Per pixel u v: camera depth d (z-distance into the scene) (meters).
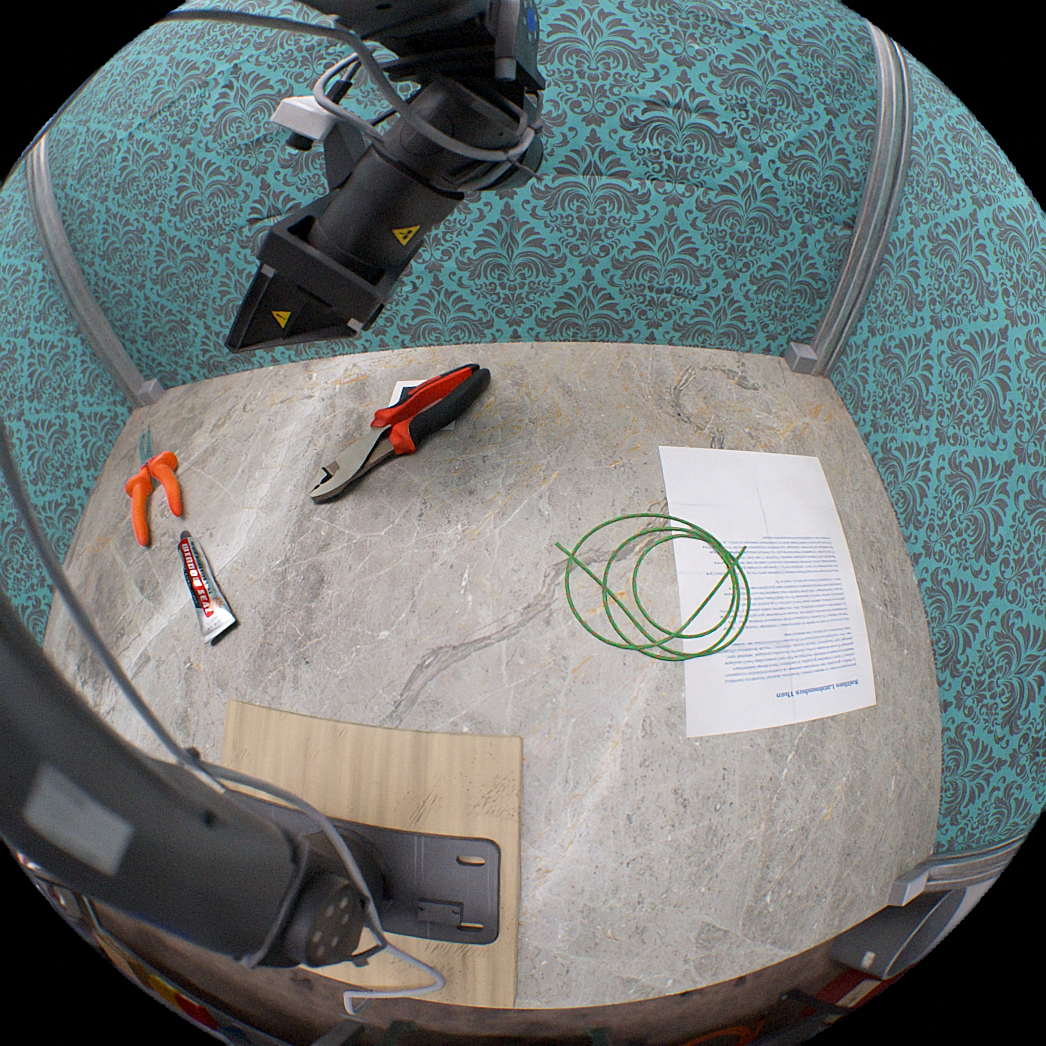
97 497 0.382
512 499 0.344
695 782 0.225
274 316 0.217
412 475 0.362
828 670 0.251
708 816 0.210
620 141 0.254
